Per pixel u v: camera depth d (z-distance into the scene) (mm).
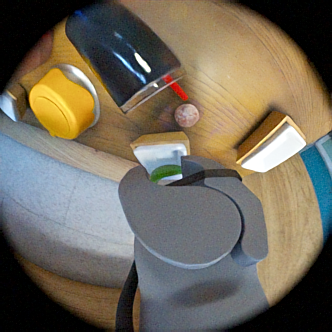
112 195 234
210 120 143
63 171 189
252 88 82
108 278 128
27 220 86
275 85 63
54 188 161
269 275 95
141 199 53
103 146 232
